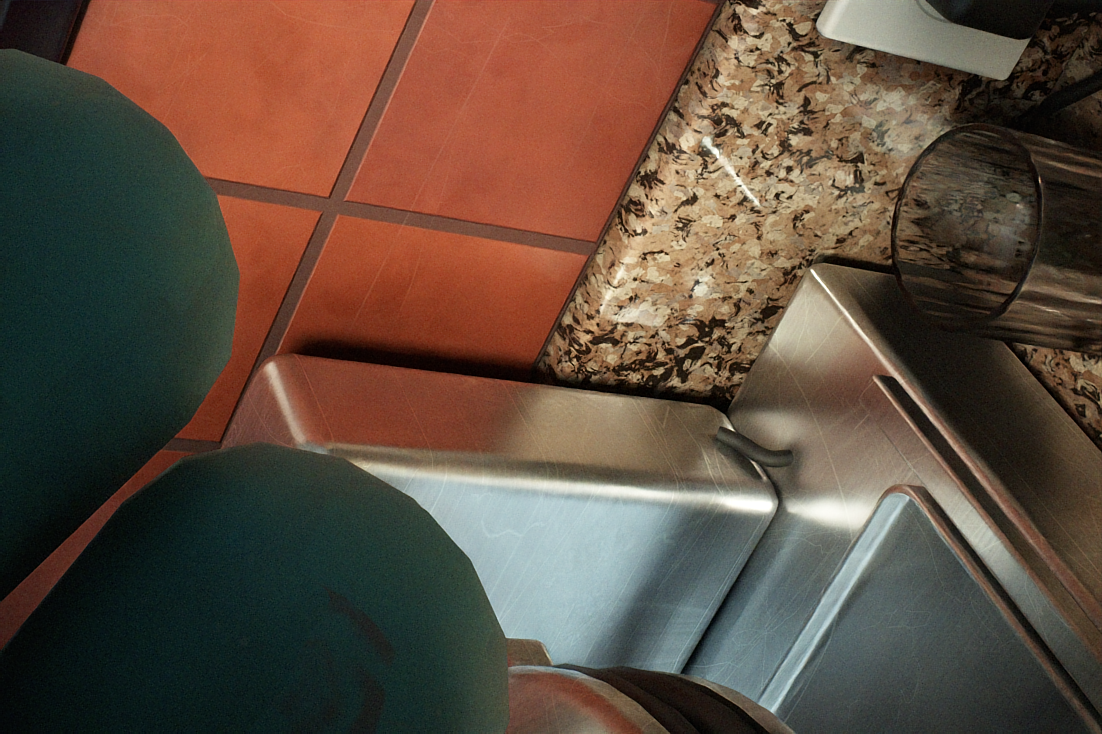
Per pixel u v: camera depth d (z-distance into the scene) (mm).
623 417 686
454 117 656
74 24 589
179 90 613
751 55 667
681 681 517
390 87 640
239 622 85
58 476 88
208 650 84
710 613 702
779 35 667
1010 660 587
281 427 612
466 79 649
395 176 660
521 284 706
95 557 90
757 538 690
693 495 668
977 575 592
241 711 84
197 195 91
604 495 651
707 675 711
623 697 493
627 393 734
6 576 90
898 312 692
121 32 595
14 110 87
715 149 684
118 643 86
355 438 610
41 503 88
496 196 680
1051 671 562
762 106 681
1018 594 580
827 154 704
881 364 662
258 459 92
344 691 84
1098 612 569
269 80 623
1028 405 668
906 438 631
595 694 492
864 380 667
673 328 724
